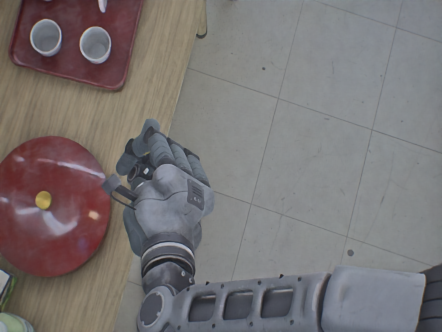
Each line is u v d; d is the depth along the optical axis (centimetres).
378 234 260.9
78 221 179.2
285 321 105.9
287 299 108.7
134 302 257.0
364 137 266.2
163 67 192.7
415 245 260.3
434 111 267.8
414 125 267.0
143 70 192.6
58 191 179.8
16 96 191.4
